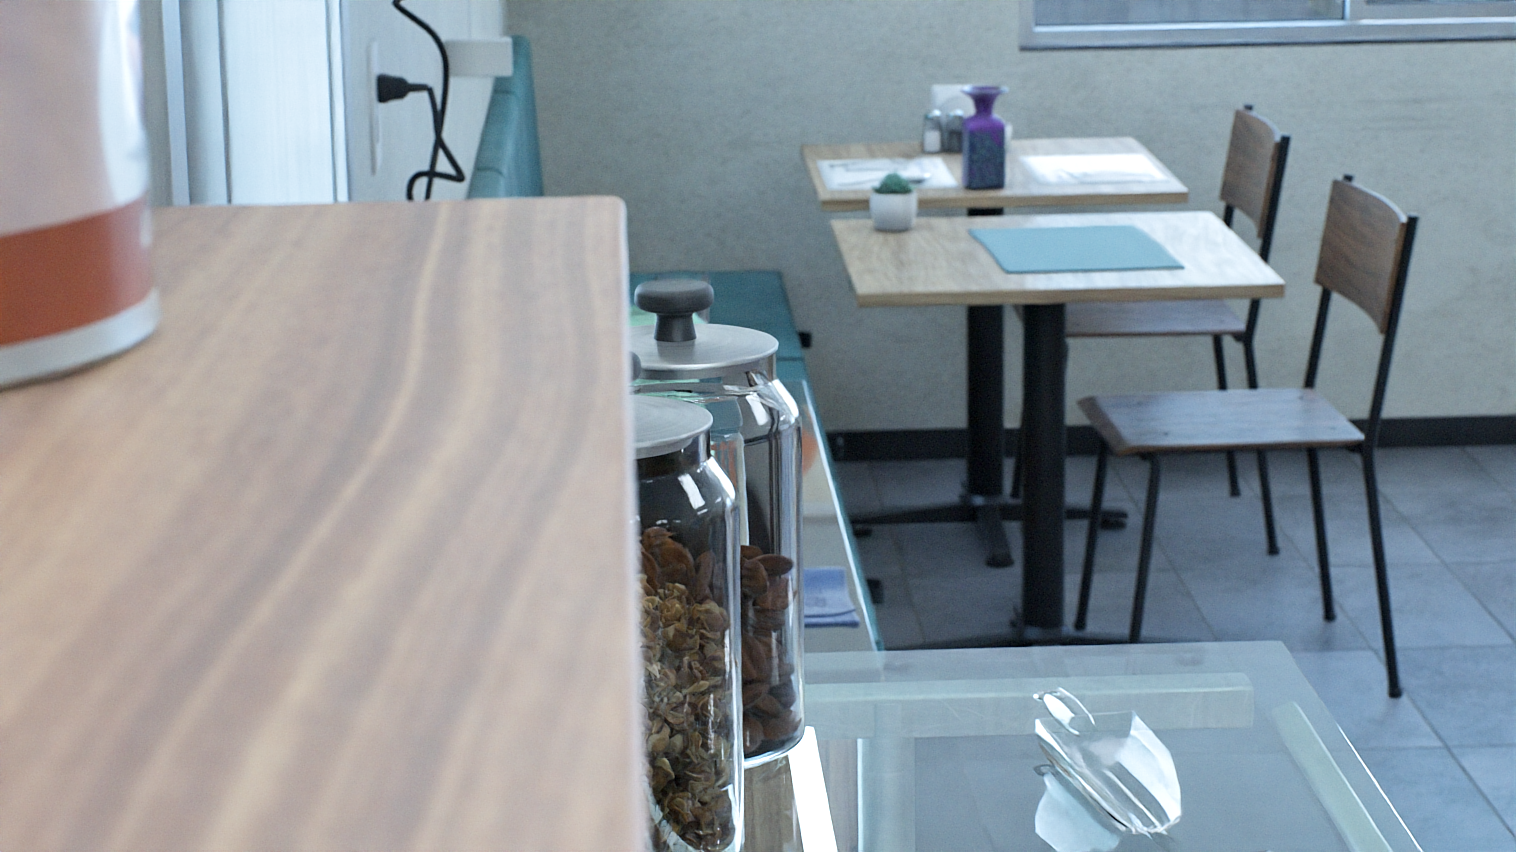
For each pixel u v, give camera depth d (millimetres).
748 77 7346
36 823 268
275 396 417
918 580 6595
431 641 315
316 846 262
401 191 3598
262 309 471
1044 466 5917
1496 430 7584
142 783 277
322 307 472
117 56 434
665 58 7329
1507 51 7406
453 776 277
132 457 387
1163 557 6731
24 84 416
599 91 7339
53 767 281
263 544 349
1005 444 7542
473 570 338
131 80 439
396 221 540
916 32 7340
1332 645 6136
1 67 413
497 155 5491
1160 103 7398
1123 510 6947
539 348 442
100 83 429
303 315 466
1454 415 7585
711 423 1221
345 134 2695
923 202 6440
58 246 424
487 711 294
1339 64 7396
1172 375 7536
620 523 355
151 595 331
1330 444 5767
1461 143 7447
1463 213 7482
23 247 419
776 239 7429
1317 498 6222
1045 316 5857
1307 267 7494
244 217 546
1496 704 5789
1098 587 6528
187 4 2649
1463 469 7389
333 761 281
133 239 441
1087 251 5837
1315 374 6163
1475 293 7524
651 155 7375
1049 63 7368
